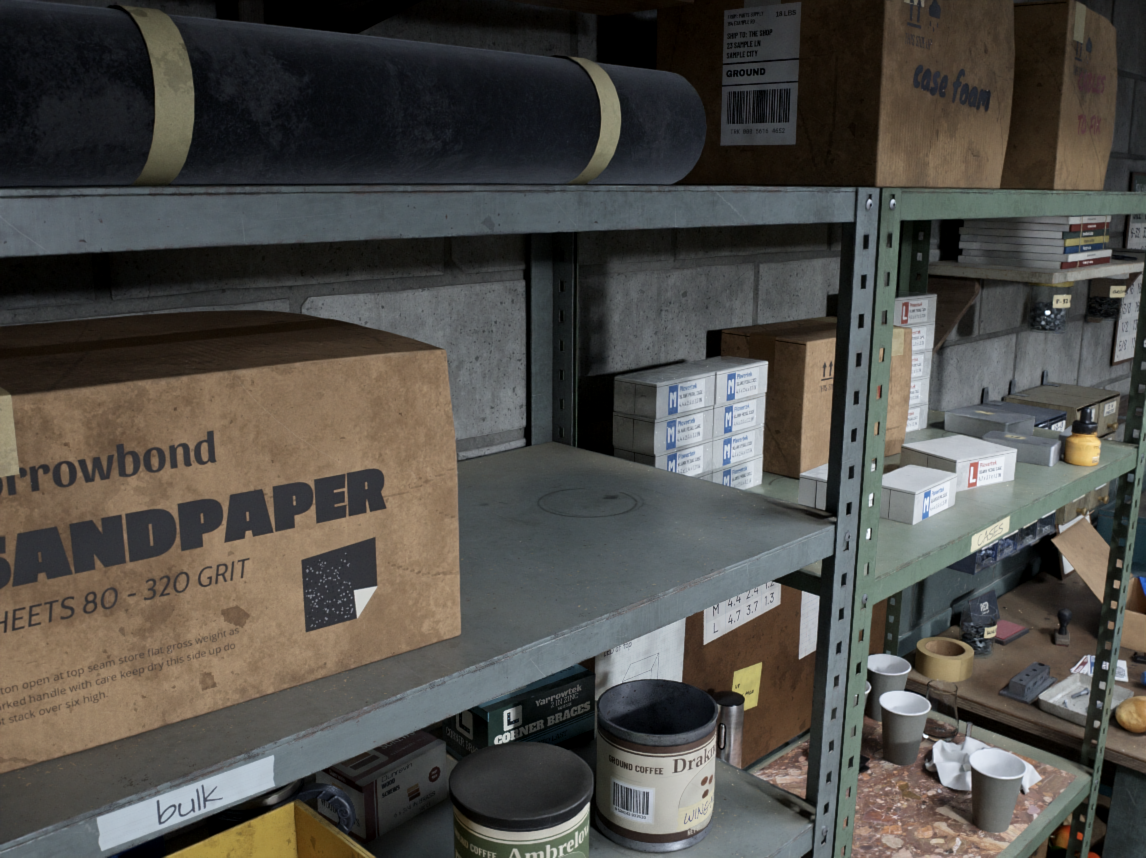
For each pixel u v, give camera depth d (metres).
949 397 2.223
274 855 0.951
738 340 1.564
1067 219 1.894
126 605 0.631
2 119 0.544
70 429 0.592
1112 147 2.651
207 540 0.657
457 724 1.257
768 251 1.694
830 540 1.066
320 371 0.686
